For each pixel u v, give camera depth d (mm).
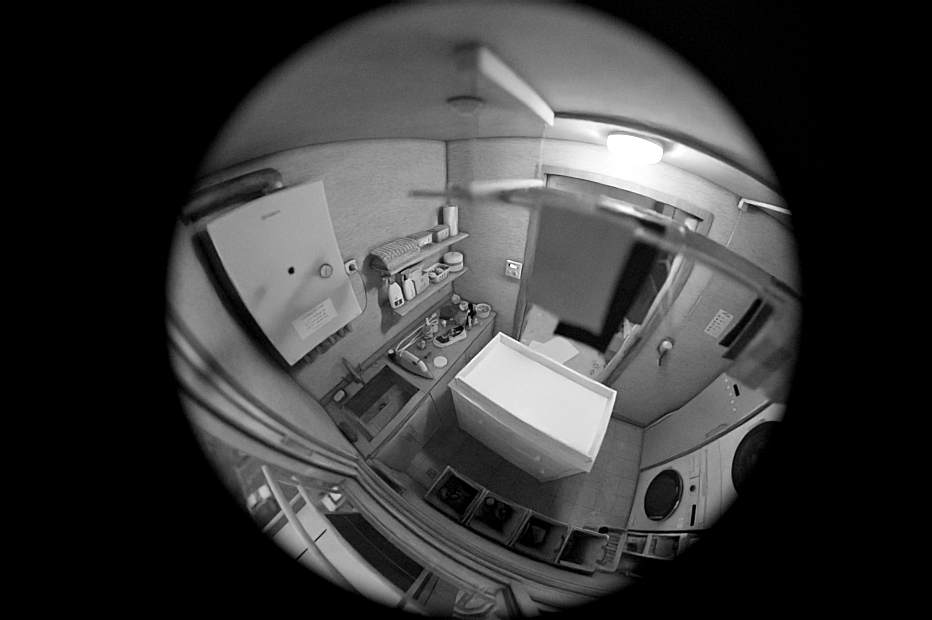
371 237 1053
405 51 143
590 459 751
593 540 645
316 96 192
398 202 1116
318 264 636
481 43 141
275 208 410
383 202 1025
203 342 173
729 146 172
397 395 1390
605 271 271
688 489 596
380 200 1002
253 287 420
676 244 198
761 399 406
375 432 1143
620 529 732
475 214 1439
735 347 325
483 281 1761
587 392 1142
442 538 469
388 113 434
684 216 1691
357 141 709
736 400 600
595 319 313
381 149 846
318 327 710
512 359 1366
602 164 835
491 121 642
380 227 1081
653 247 302
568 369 1196
